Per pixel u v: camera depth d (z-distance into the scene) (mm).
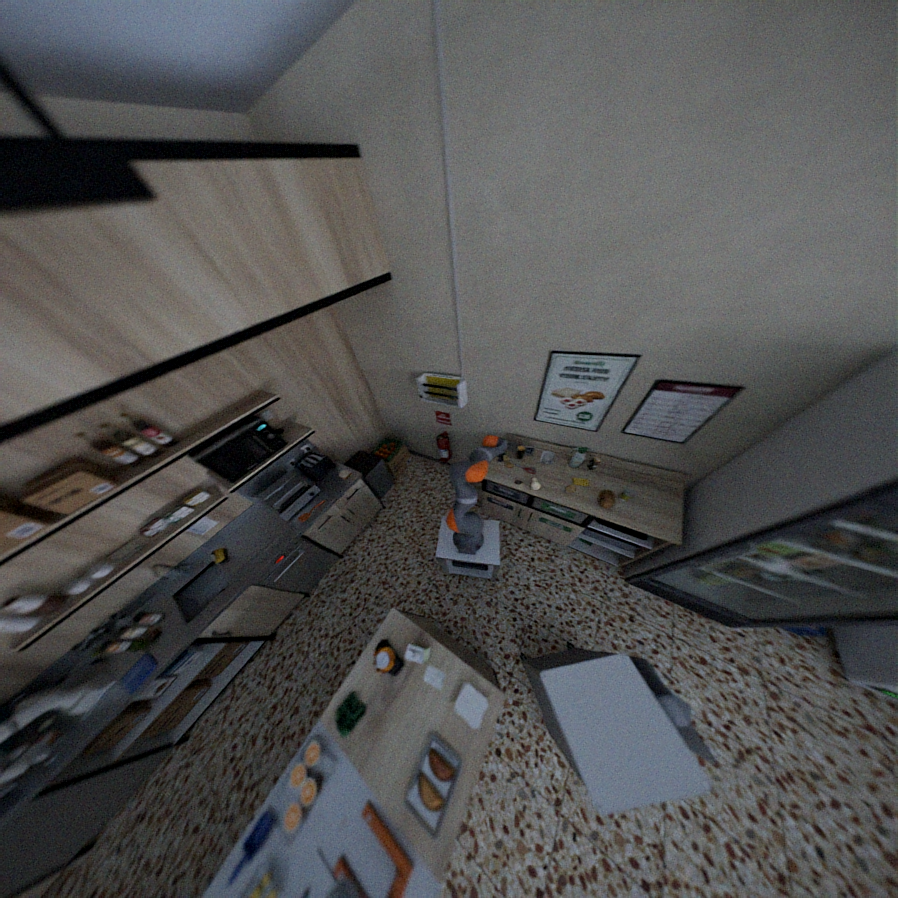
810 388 1016
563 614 1926
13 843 1187
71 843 1405
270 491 2053
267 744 1717
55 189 516
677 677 1582
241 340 1080
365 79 1004
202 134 1245
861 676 1363
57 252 674
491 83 856
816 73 604
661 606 1850
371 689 1189
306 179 1065
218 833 1482
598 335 1264
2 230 608
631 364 1274
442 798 923
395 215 1329
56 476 1152
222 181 872
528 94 834
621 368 1313
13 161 474
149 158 735
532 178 973
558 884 1183
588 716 1018
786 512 944
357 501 2448
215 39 875
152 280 824
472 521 1446
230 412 1674
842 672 1474
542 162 930
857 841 1126
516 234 1128
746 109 676
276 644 2156
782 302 889
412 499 3018
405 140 1081
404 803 926
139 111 1086
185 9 755
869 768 1244
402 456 3214
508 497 2054
